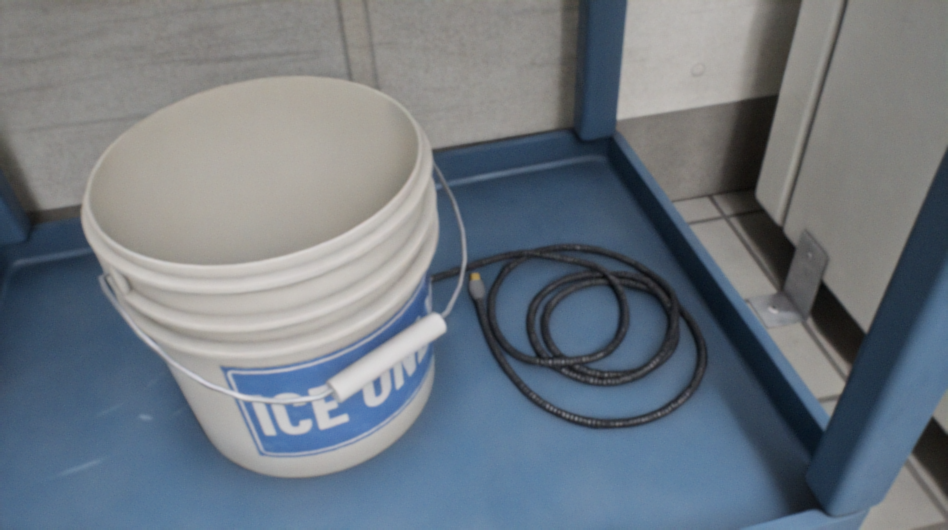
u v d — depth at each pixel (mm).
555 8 859
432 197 563
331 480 612
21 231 783
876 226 752
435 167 606
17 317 768
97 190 531
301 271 460
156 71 812
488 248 812
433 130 928
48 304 780
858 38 731
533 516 581
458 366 694
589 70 820
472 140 949
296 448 583
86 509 604
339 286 489
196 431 654
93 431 659
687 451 617
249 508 597
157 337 507
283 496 604
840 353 867
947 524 711
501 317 736
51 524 595
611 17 785
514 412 653
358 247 474
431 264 797
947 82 633
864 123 743
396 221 491
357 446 604
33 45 769
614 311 735
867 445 470
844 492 504
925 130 666
